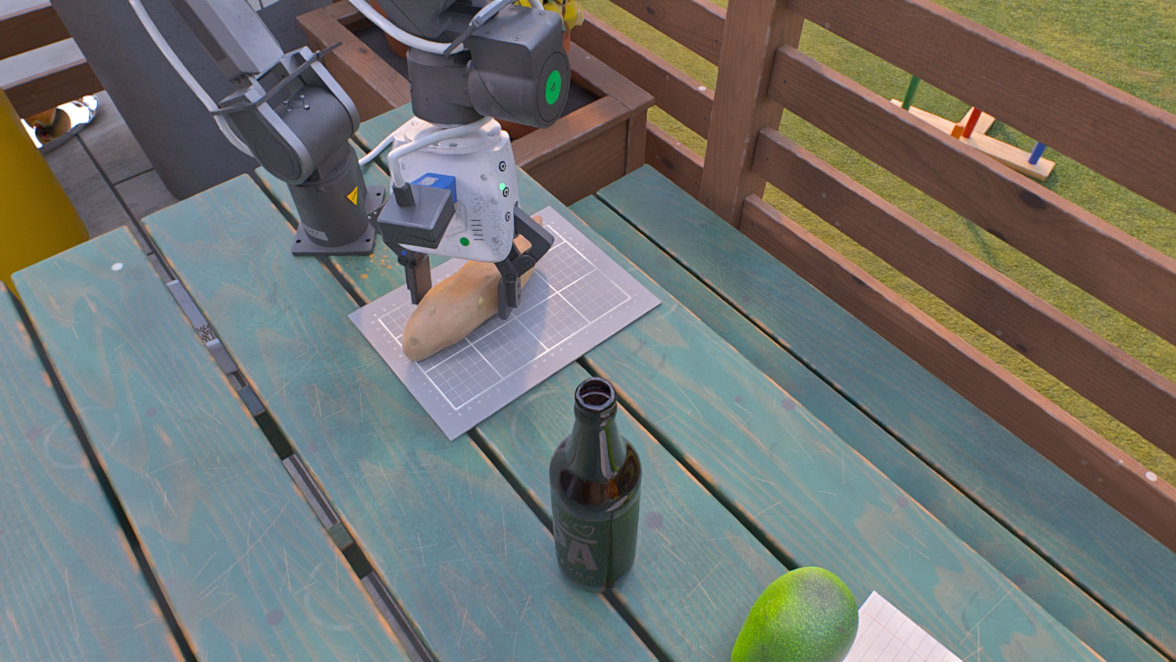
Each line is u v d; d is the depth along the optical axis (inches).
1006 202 40.50
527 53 19.88
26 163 61.82
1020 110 37.46
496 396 26.30
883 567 22.76
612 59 60.85
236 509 23.68
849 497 24.18
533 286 29.51
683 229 49.28
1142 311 37.75
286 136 25.88
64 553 22.74
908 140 43.28
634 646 21.26
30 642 21.14
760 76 48.28
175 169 70.30
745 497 24.14
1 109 59.36
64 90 78.16
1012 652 21.28
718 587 22.34
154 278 29.67
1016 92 37.17
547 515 23.83
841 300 54.20
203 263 30.20
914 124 42.59
